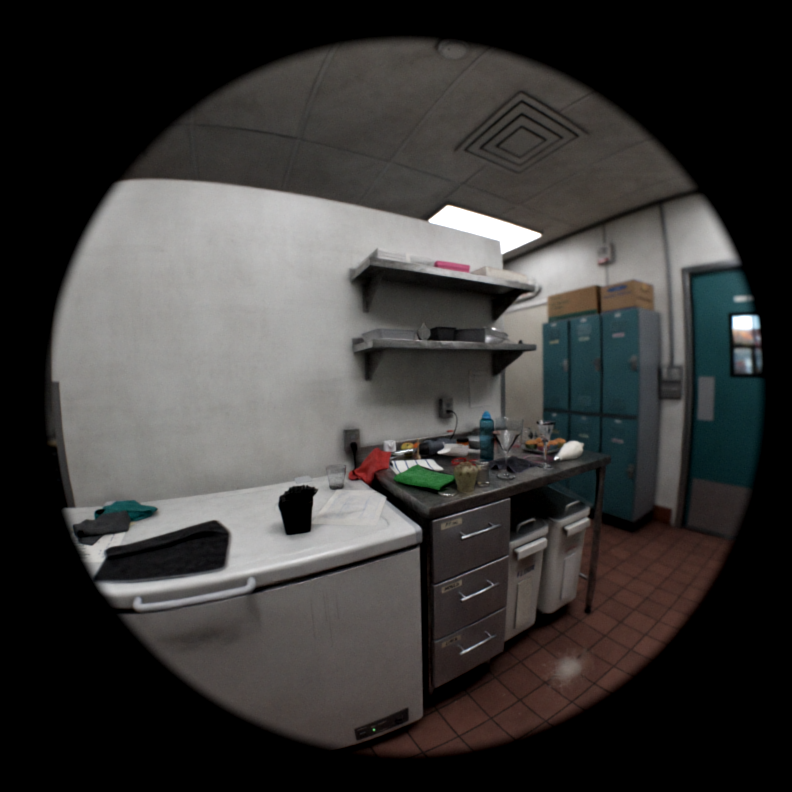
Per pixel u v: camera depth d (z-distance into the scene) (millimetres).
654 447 2443
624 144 1650
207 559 741
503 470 1330
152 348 1180
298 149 1781
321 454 1533
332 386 1544
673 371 2320
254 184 2102
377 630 878
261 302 1375
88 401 1071
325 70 1202
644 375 2292
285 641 752
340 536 886
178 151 1603
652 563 1905
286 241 1409
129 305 1129
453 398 1895
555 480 1270
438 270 1488
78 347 1041
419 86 1347
